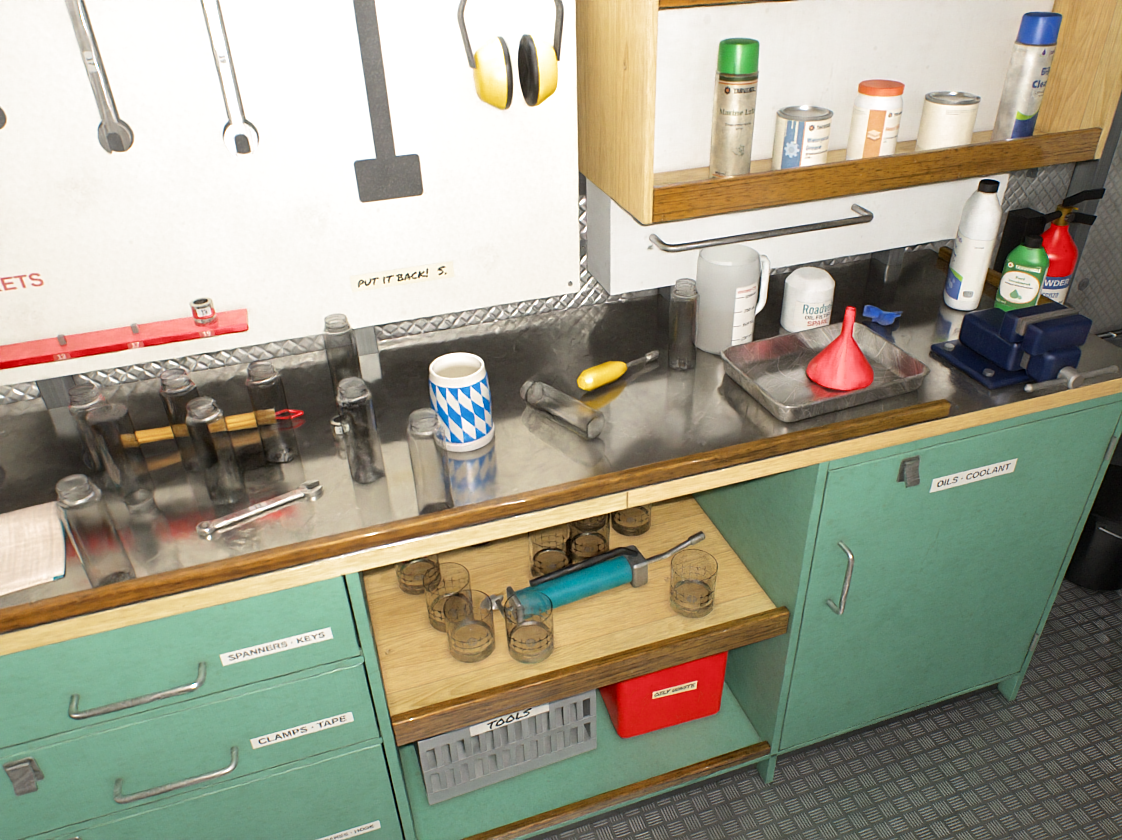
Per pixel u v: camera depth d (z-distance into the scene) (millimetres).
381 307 1416
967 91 1575
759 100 1451
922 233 1714
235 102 1170
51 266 1223
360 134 1265
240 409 1444
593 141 1439
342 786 1391
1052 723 1933
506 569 1710
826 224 1543
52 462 1325
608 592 1649
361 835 1472
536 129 1346
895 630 1677
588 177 1499
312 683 1252
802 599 1528
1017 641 1853
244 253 1300
